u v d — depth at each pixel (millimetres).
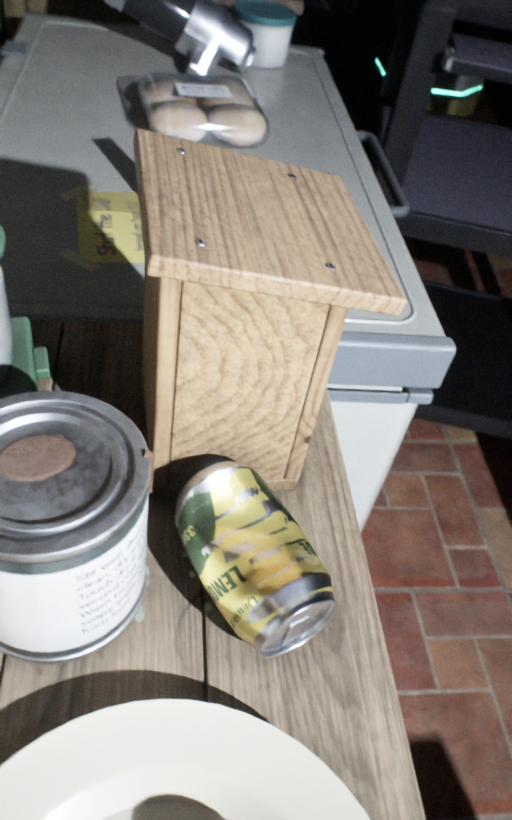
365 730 390
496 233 1280
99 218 801
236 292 362
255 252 353
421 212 1286
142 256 758
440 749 1250
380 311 370
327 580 393
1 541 310
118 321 671
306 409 441
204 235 349
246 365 403
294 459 479
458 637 1419
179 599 432
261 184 415
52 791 332
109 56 1176
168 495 484
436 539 1590
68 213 801
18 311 663
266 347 395
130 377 569
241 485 430
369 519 1604
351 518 496
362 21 4470
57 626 360
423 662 1367
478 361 1775
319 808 342
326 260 371
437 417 1638
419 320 745
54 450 355
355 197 930
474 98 3427
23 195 815
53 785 334
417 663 1364
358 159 1019
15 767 333
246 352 395
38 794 330
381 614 1431
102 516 332
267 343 393
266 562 398
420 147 1523
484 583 1521
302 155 1002
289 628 387
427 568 1529
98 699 381
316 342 399
